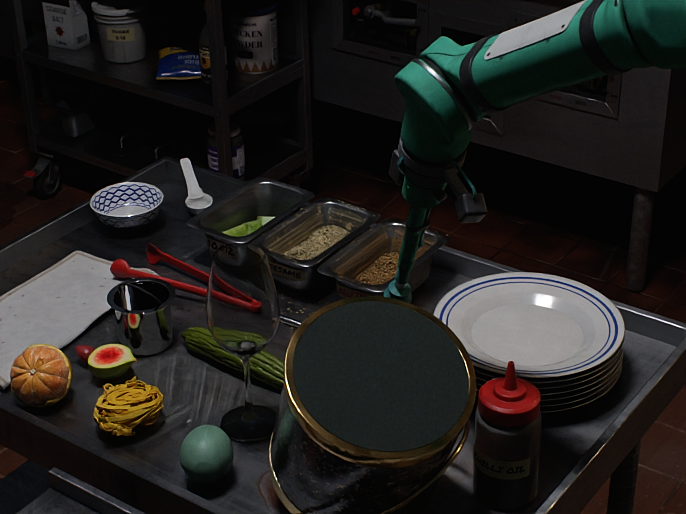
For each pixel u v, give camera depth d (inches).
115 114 155.10
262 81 134.92
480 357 60.96
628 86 122.43
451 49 50.15
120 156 145.42
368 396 50.36
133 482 56.90
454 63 49.39
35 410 62.50
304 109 142.69
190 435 57.08
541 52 45.63
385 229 72.09
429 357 51.95
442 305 64.51
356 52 139.31
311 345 51.44
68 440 58.61
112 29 139.11
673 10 41.39
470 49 49.32
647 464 110.29
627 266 132.46
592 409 61.72
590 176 155.65
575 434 60.14
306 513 53.59
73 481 56.07
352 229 74.06
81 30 144.88
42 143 150.06
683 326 65.41
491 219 147.07
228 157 133.74
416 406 50.41
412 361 51.70
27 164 161.18
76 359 66.06
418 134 51.70
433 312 69.13
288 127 168.88
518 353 61.98
